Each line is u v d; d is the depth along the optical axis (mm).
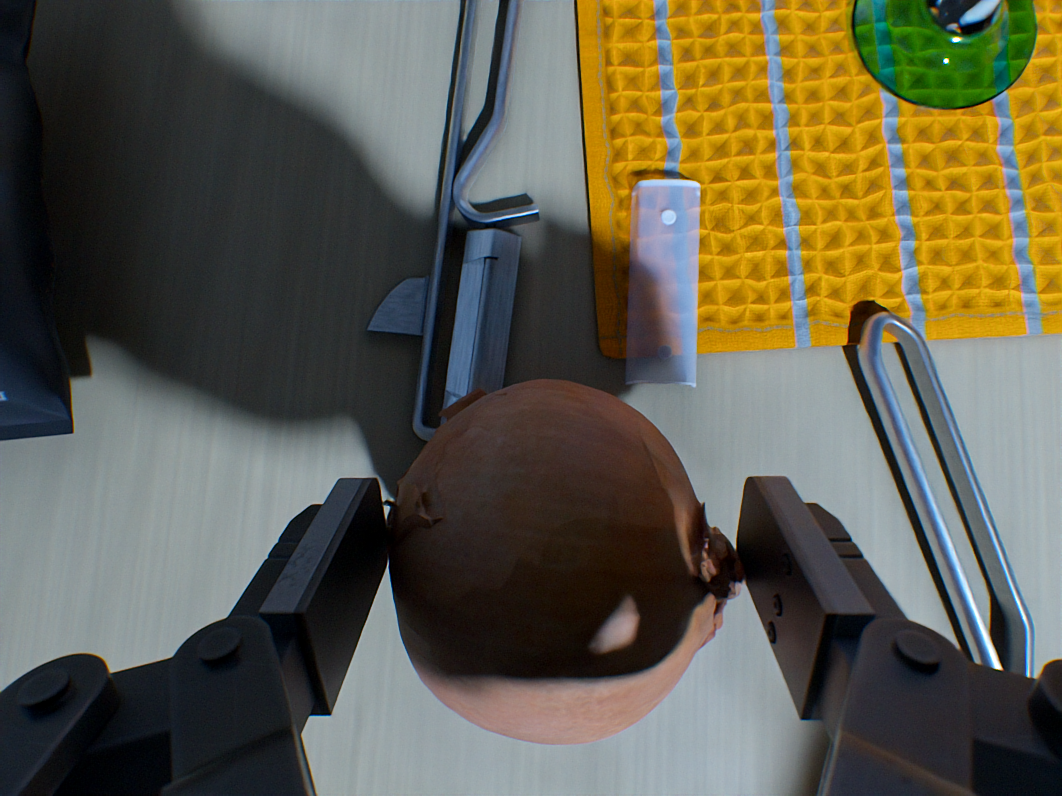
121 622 170
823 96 180
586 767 163
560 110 184
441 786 163
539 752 164
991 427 171
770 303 173
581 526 97
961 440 161
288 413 176
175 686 72
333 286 179
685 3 184
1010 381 172
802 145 178
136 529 173
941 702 68
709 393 174
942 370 173
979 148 177
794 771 162
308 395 176
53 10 191
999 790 71
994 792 71
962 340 174
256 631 79
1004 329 171
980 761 70
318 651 88
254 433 175
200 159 185
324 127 185
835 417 172
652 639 99
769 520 103
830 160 178
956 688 69
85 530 173
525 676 97
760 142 179
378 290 179
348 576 101
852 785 55
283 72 187
